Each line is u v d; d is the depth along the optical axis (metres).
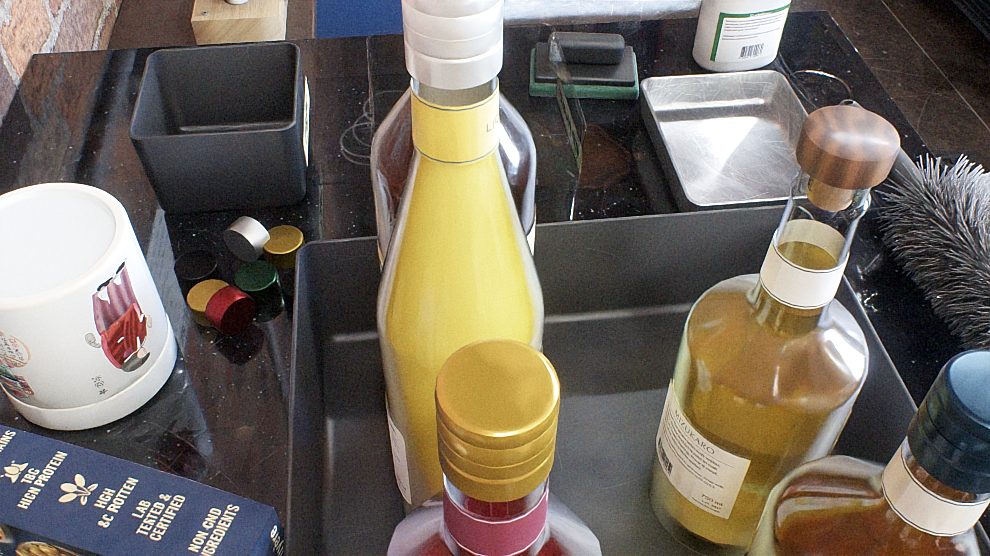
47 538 0.404
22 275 0.504
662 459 0.492
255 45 0.733
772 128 0.791
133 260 0.534
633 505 0.532
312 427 0.524
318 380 0.569
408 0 0.275
